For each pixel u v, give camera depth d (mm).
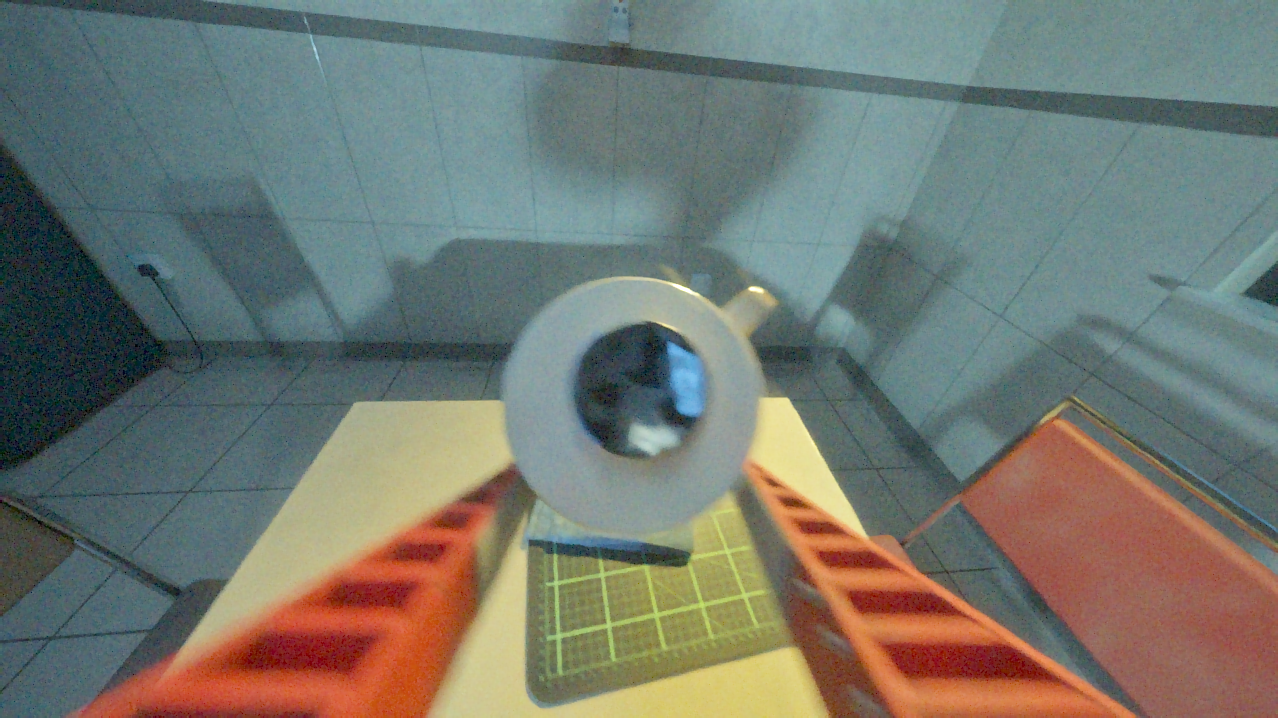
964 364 1409
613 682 360
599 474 125
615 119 1356
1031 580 594
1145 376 948
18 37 1093
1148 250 944
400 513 476
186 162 1306
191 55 1151
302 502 476
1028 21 1208
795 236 1683
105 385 1466
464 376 1801
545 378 132
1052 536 576
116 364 1500
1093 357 1047
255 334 1702
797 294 1860
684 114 1368
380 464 528
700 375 121
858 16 1254
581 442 126
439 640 81
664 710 351
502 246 1581
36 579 488
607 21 1199
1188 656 449
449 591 84
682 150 1436
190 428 1446
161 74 1169
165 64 1157
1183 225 889
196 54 1151
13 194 1231
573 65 1255
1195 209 871
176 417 1480
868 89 1379
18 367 1244
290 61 1181
